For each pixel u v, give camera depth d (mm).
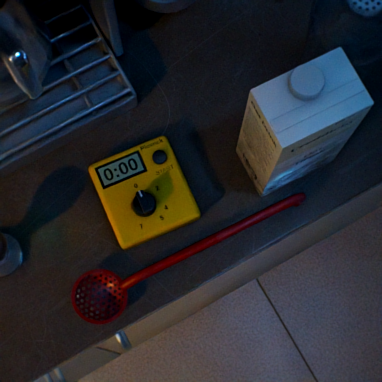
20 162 870
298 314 1759
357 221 1809
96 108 873
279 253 1373
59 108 901
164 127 903
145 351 1735
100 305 853
